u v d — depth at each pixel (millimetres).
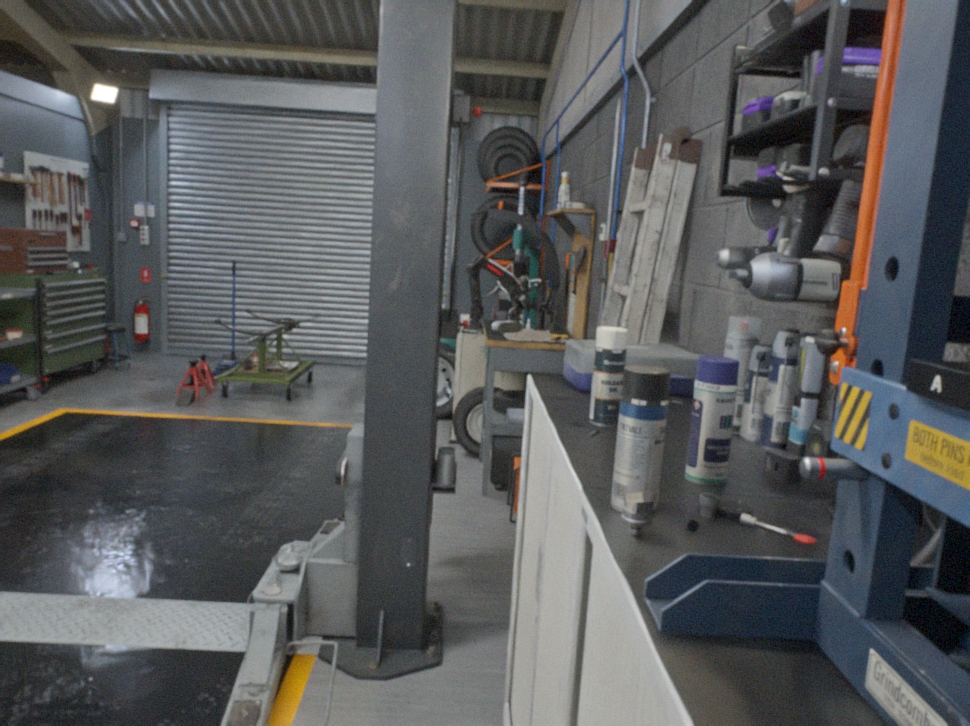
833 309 1405
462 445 5028
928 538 1018
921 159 595
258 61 7464
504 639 2757
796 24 1147
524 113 7997
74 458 4512
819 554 938
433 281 2404
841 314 791
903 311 607
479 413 5039
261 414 5865
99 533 3461
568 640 1169
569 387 1953
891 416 590
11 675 2358
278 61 7505
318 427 5583
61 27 7031
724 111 2076
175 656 2517
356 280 8181
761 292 1284
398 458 2494
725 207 2036
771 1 1787
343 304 8230
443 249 2462
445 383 6013
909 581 782
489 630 2814
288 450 4952
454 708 2332
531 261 6289
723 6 2138
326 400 6497
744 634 719
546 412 1657
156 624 2673
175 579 3061
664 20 2644
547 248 4800
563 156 5690
